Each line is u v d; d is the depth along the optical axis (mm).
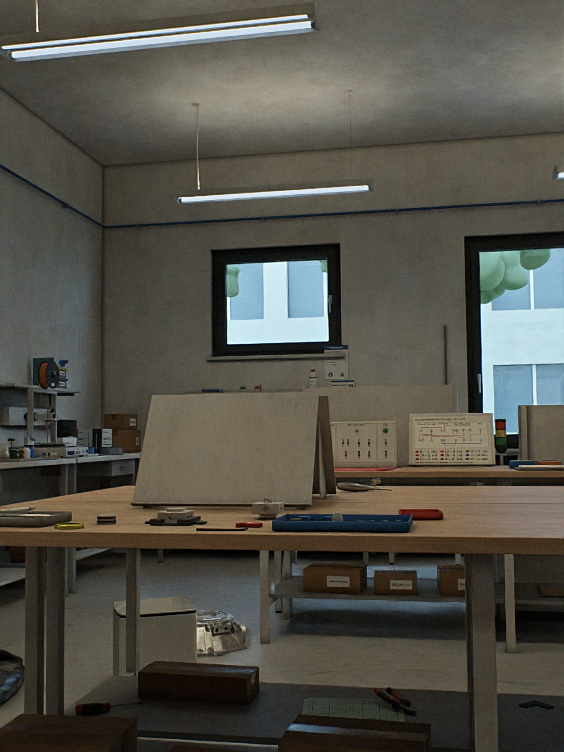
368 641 4397
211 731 2433
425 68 6128
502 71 6192
